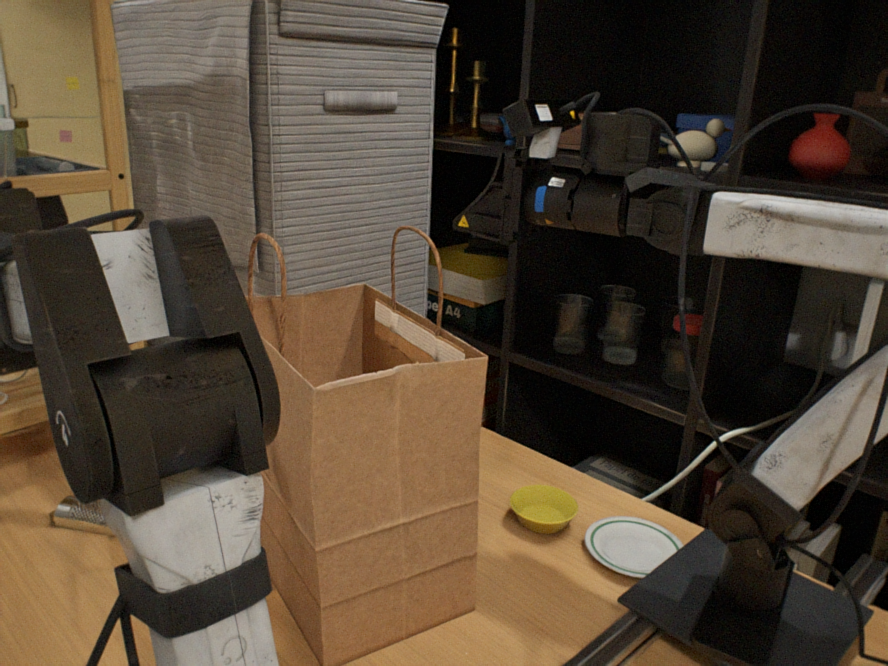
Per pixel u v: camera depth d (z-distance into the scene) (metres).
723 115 1.116
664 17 1.322
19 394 1.087
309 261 1.144
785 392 1.168
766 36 0.896
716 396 1.095
